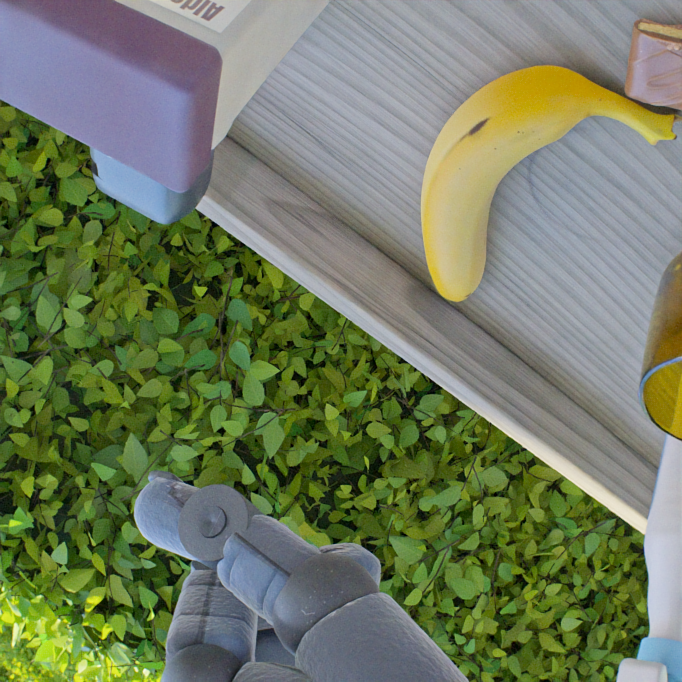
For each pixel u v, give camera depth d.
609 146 0.311
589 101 0.280
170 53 0.163
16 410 1.149
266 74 0.220
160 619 1.122
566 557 1.420
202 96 0.169
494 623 1.299
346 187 0.415
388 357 1.389
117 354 1.170
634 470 0.503
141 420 1.190
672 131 0.274
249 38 0.184
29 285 1.084
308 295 1.307
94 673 1.004
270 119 0.394
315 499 1.275
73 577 1.060
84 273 1.190
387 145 0.373
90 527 1.162
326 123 0.378
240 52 0.183
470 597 1.285
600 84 0.287
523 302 0.431
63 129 0.196
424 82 0.328
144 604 1.098
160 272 1.259
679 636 0.327
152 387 1.136
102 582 1.081
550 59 0.288
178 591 1.171
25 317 1.120
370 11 0.307
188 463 1.211
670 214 0.326
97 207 1.198
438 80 0.324
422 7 0.294
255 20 0.181
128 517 1.098
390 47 0.319
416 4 0.294
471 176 0.312
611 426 0.499
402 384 1.354
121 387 1.197
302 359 1.311
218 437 1.167
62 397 1.139
